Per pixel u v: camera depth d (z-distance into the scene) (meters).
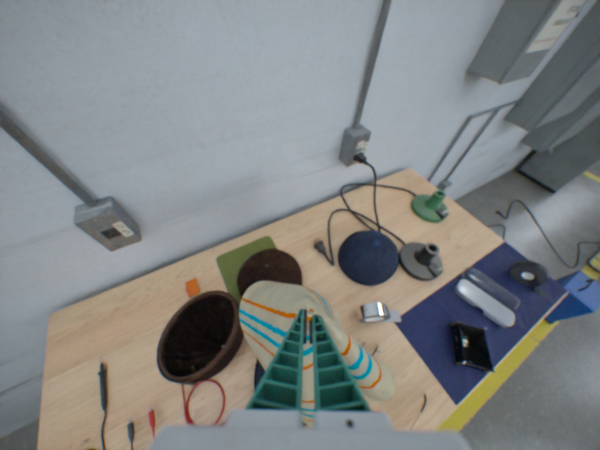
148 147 0.452
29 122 0.340
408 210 0.871
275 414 0.074
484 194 2.216
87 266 0.585
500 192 2.246
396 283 0.684
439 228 0.823
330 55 0.504
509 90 1.068
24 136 0.335
